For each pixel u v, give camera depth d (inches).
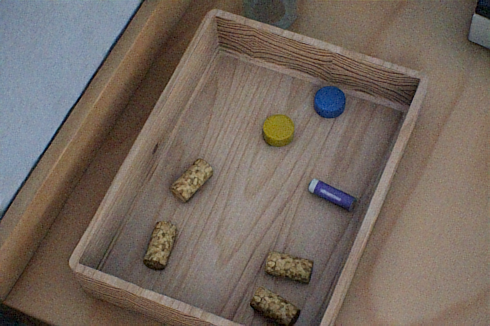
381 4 50.97
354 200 44.50
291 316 41.51
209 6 51.20
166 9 48.73
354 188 45.41
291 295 42.95
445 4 50.86
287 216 44.81
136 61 47.59
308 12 50.84
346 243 44.08
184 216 44.95
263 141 46.76
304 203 45.11
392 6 50.89
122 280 41.26
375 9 50.82
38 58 40.99
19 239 42.82
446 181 45.88
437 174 46.07
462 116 47.57
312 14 50.77
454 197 45.46
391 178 44.35
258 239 44.29
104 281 41.27
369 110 47.44
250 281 43.32
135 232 44.62
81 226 45.25
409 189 45.73
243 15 50.12
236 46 48.91
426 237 44.53
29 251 44.09
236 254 43.97
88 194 46.04
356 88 47.81
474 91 48.24
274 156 46.34
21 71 40.10
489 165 46.23
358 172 45.81
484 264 43.82
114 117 47.48
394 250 44.26
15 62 39.45
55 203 44.83
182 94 46.98
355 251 41.62
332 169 45.93
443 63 49.09
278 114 46.79
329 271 43.45
